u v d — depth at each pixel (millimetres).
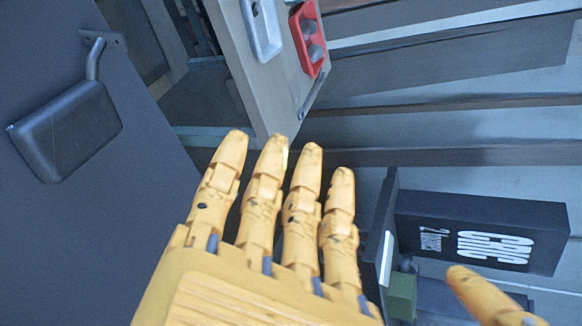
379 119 2259
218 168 151
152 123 577
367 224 3028
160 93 1137
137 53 1022
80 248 477
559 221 1382
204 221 125
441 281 1798
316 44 880
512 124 1962
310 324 93
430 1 1429
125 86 527
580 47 1576
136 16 1011
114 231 524
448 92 1971
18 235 408
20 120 382
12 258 403
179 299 77
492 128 2022
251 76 689
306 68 881
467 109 1891
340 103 2283
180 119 1643
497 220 1460
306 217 157
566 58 1610
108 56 499
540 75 1737
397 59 1717
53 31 430
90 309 494
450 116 2066
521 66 1661
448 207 1567
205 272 94
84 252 483
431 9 1449
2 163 389
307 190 172
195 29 1169
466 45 1630
